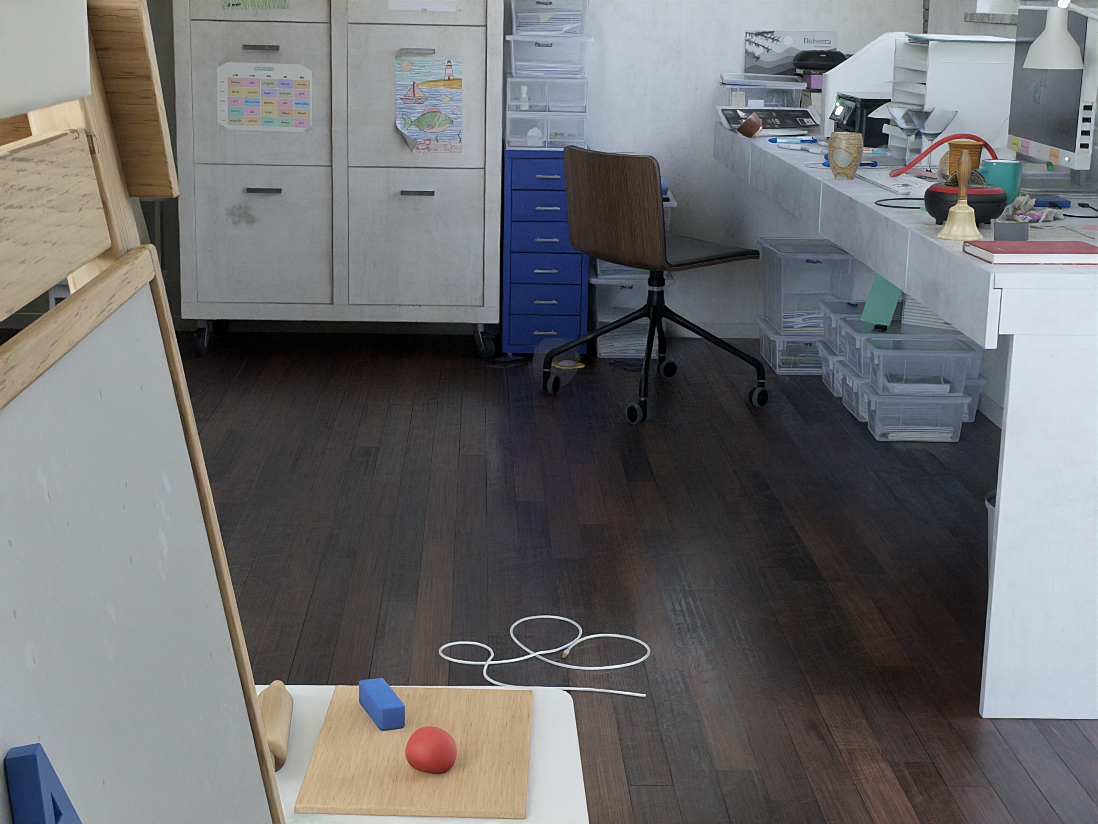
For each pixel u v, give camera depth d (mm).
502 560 3784
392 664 3187
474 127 5646
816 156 4874
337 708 1647
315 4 5542
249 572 3673
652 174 4889
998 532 2926
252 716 707
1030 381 2869
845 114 5220
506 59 6073
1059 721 2997
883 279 5202
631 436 4875
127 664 539
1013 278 2829
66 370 529
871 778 2761
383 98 5615
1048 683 2991
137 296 641
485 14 5567
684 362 5880
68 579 493
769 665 3219
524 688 1724
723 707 3024
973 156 4049
